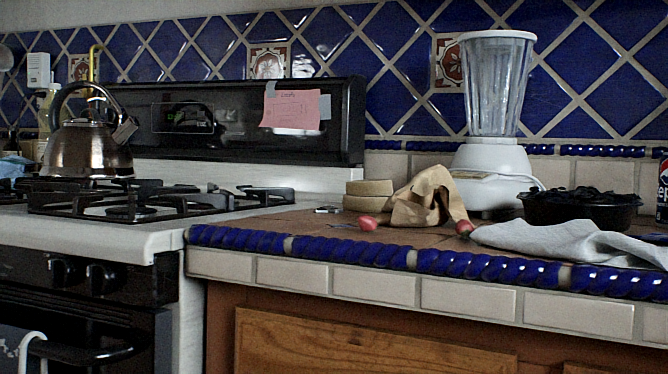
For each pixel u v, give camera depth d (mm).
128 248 813
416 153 1368
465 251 703
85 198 951
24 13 1936
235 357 862
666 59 1138
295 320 814
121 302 850
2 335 857
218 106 1474
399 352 742
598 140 1199
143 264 808
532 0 1240
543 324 643
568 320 632
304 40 1482
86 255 854
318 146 1356
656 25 1144
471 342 723
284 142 1395
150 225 880
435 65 1339
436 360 722
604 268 617
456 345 718
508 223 815
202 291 908
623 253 639
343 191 1356
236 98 1449
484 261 665
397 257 706
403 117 1378
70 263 874
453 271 678
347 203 1128
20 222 921
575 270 625
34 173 1551
